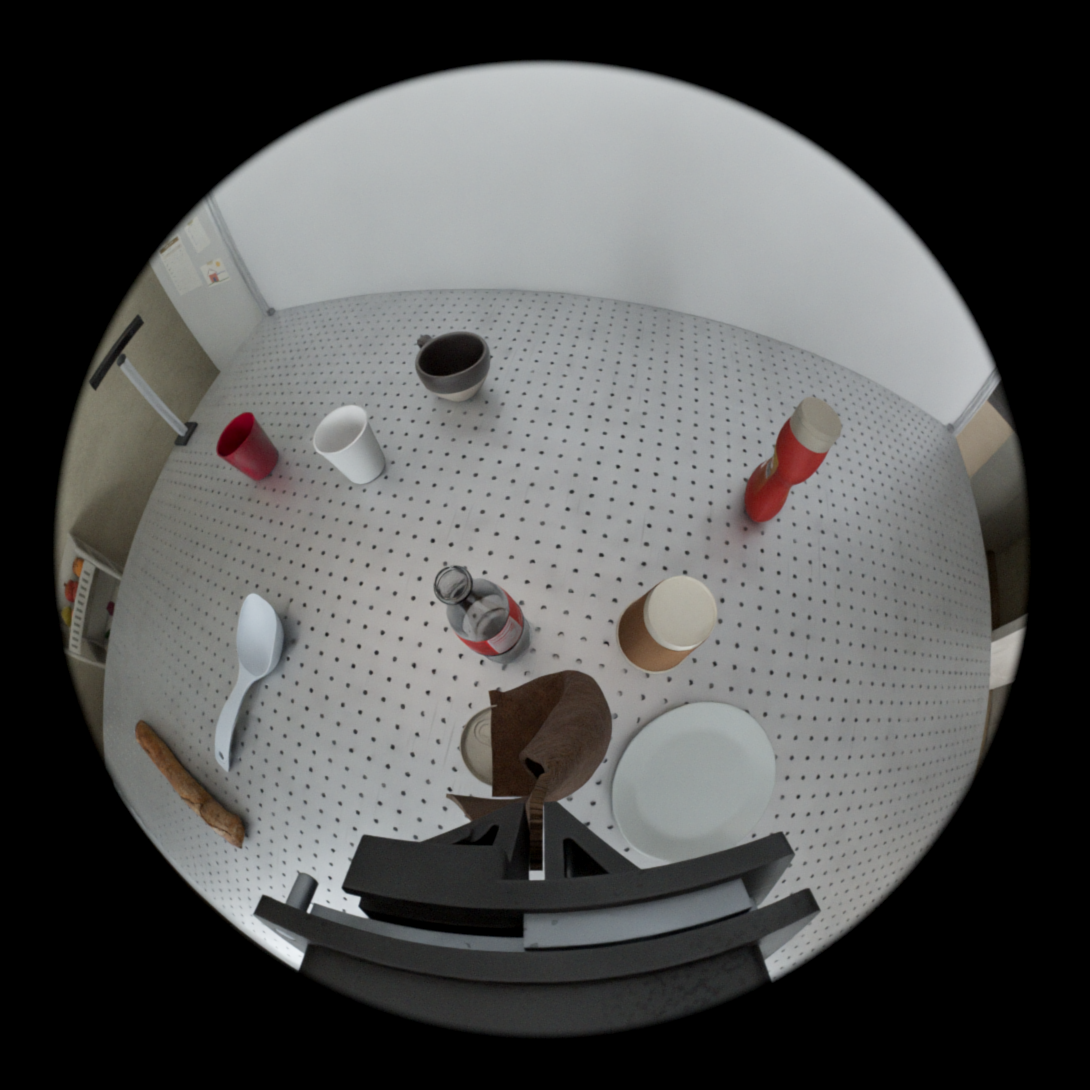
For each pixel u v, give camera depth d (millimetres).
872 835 289
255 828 341
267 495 530
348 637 443
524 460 520
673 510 483
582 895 50
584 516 486
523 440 532
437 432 546
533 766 212
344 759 388
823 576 439
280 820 351
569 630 436
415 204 496
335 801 367
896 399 559
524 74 217
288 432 576
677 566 456
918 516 460
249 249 545
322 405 591
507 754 279
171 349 1014
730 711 376
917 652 382
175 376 1110
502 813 97
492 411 555
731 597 438
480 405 560
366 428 453
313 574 476
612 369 577
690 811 346
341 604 459
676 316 629
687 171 357
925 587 416
